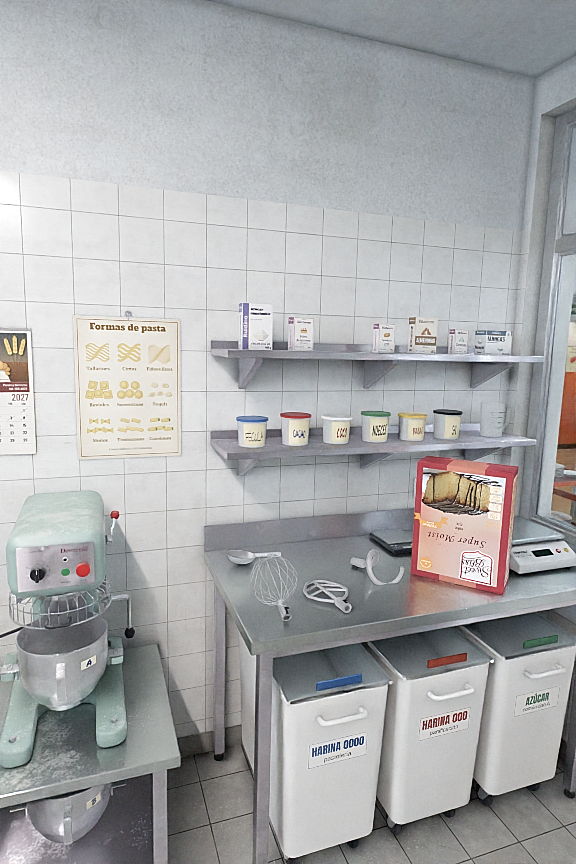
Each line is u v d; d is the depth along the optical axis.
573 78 2.125
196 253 1.950
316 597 1.716
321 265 2.113
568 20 1.894
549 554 2.012
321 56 1.991
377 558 1.955
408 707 1.732
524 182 2.363
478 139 2.257
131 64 1.790
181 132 1.872
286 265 2.067
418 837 1.893
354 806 1.732
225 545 2.137
